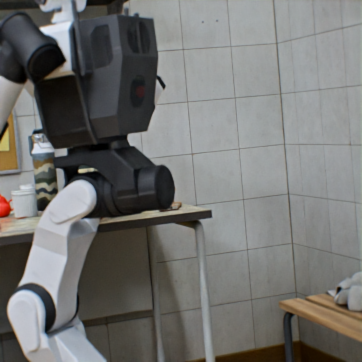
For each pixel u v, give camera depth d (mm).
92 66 2195
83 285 3266
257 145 3589
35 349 2351
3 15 3246
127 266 3317
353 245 3186
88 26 2188
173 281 3495
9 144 3253
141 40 2254
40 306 2341
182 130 3484
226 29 3528
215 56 3517
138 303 3336
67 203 2275
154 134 3448
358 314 2579
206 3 3497
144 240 3335
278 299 3645
